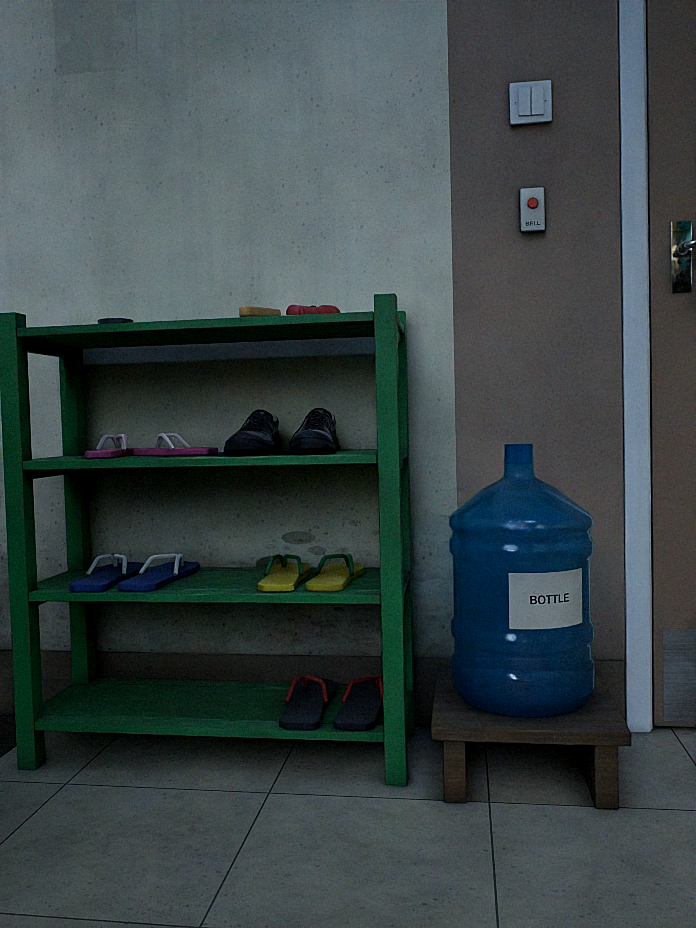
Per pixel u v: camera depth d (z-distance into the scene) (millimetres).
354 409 1781
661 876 1183
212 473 1835
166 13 1798
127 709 1661
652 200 1684
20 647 1599
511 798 1440
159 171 1818
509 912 1107
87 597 1573
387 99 1737
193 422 1836
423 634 1783
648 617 1714
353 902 1140
